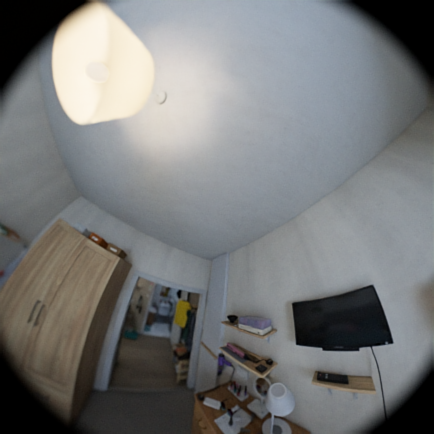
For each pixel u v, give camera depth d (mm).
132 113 160
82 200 793
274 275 773
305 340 233
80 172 475
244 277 1084
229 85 213
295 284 563
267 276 832
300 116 259
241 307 856
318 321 254
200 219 1032
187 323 1299
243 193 740
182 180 689
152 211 999
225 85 214
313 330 242
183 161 570
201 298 1469
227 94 251
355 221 323
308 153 403
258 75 153
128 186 723
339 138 245
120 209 1022
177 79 173
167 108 294
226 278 1316
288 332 371
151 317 2064
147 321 1895
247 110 308
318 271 459
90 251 480
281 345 333
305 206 731
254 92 227
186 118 354
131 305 1574
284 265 738
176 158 551
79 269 331
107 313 438
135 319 1406
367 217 247
